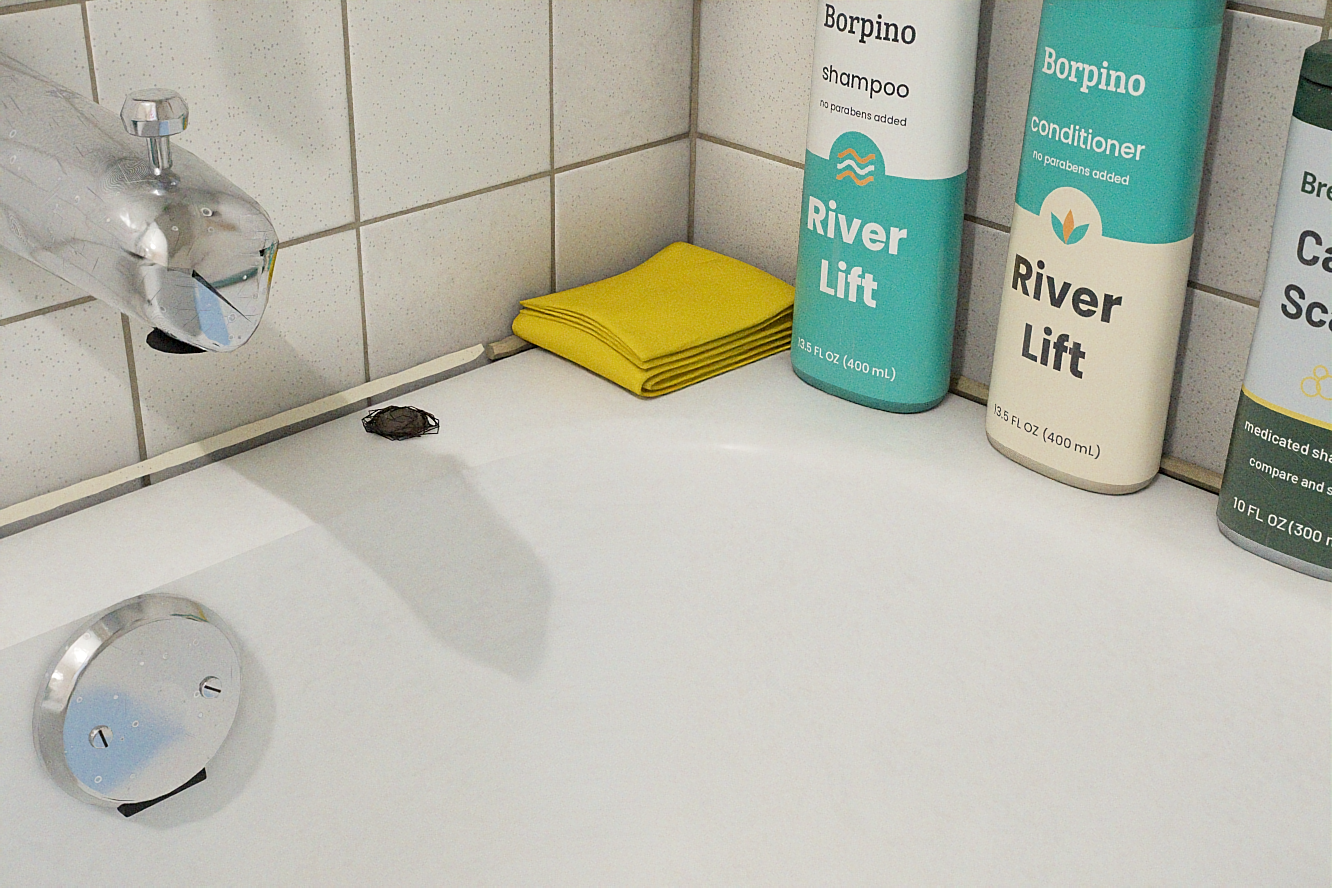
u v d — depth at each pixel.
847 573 0.720
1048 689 0.679
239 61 0.649
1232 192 0.649
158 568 0.616
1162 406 0.666
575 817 0.777
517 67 0.750
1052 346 0.668
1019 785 0.697
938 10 0.663
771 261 0.837
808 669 0.740
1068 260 0.650
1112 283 0.640
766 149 0.816
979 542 0.683
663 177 0.843
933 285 0.715
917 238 0.705
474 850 0.756
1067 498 0.677
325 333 0.723
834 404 0.752
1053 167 0.643
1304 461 0.610
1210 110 0.620
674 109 0.832
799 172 0.805
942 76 0.675
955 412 0.747
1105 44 0.609
